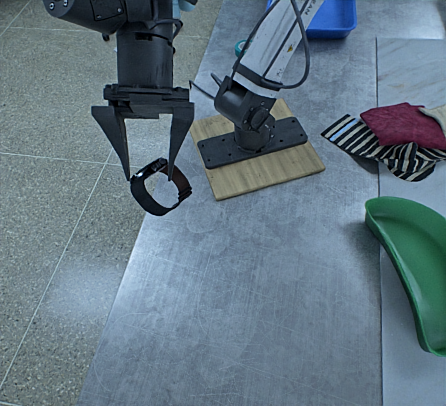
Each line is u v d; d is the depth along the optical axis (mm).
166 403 495
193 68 2216
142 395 502
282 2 515
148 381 511
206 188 678
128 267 604
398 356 506
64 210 1725
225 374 510
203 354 525
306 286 569
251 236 620
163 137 1933
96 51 2362
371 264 582
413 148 645
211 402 493
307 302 556
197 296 571
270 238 616
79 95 2147
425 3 945
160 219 648
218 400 494
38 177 1840
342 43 878
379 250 593
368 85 797
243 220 637
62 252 1609
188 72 2199
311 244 606
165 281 587
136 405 496
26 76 2269
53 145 1949
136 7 342
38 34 2501
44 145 1953
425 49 844
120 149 406
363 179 668
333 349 519
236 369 512
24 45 2443
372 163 686
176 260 605
